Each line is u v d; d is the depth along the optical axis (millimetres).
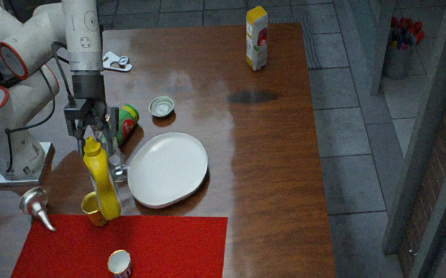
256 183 1368
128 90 1631
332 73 3135
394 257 2264
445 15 1417
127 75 1681
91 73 1000
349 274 2210
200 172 1379
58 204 1329
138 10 3633
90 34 976
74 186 1368
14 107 1270
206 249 1228
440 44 1465
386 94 2996
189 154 1427
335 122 2845
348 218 2408
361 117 2869
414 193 1951
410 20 3329
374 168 2614
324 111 2905
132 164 1379
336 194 2504
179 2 3698
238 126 1515
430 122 1670
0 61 1261
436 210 1566
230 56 1744
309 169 1398
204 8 3641
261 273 1187
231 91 1621
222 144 1466
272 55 1745
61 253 1226
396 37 2951
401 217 2064
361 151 2696
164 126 1518
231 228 1272
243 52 1758
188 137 1445
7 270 1200
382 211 2439
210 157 1433
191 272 1187
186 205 1321
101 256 1219
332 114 2888
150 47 1784
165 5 3673
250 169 1401
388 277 2198
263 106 1572
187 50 1770
